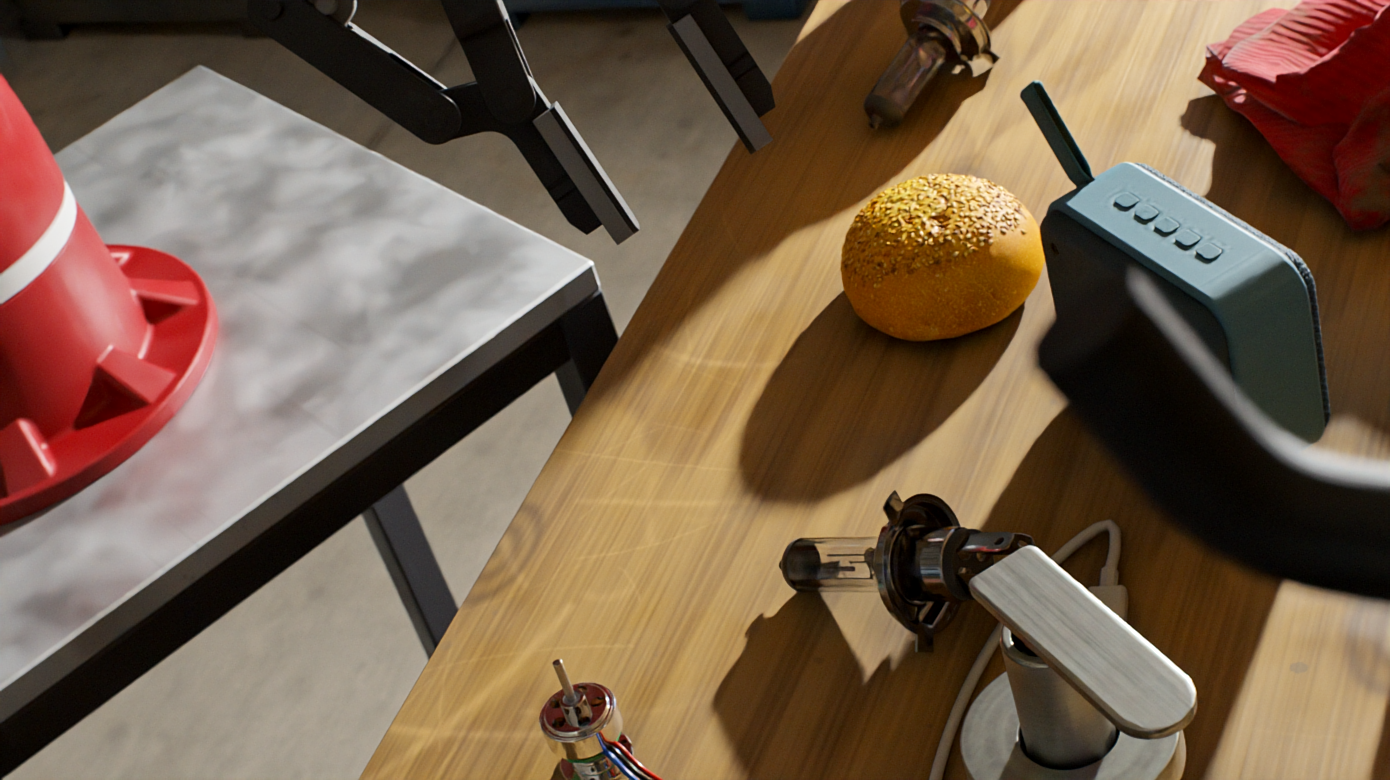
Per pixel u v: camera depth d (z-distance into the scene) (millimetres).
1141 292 163
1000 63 952
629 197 2565
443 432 1063
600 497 805
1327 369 759
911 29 945
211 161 1252
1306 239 814
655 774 698
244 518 1006
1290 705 656
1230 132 874
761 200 920
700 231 915
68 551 1015
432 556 1553
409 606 1574
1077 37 953
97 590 988
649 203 2545
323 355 1081
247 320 1121
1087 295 168
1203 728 657
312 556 2223
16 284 1033
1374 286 785
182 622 1005
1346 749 639
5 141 1024
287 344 1096
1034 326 815
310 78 2974
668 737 708
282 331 1106
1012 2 987
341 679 2077
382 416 1035
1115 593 697
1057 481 751
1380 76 817
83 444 1058
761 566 757
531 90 572
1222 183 851
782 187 924
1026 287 814
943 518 718
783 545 762
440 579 1564
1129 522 728
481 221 1135
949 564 688
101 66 3156
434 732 736
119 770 2060
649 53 2798
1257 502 166
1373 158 808
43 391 1055
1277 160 853
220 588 1012
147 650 998
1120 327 161
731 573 758
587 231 584
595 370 1109
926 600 702
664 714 716
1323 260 802
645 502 796
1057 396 166
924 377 809
